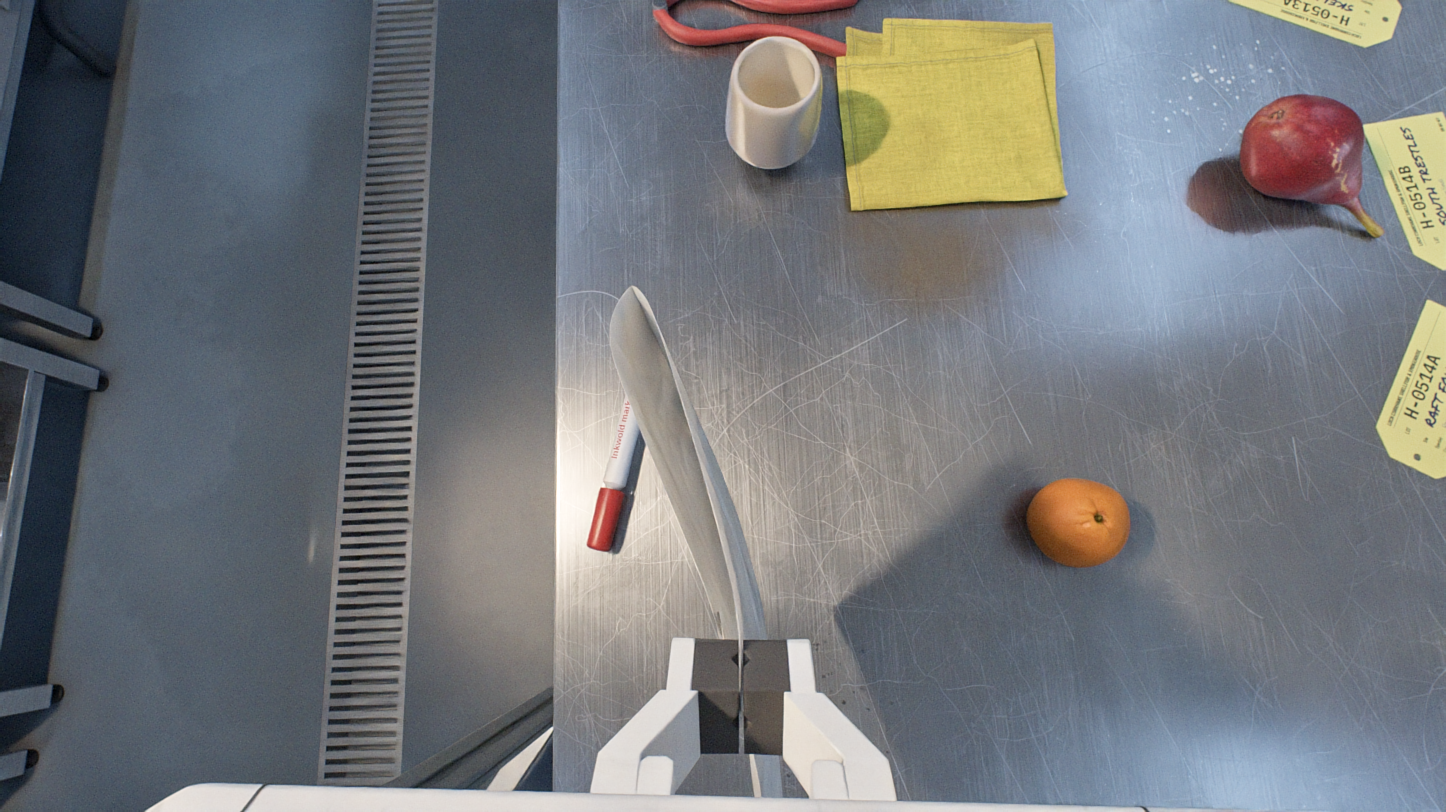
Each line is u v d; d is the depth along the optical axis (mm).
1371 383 529
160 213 1628
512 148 1621
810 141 551
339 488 1472
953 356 549
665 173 593
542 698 1107
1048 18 607
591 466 544
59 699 1403
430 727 1364
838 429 541
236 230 1609
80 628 1436
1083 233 565
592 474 542
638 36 622
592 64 618
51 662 1424
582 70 618
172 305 1577
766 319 562
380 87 1672
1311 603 499
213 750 1374
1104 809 117
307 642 1409
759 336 559
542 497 1448
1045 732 490
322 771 1357
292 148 1647
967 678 499
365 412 1505
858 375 549
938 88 593
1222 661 494
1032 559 514
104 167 1660
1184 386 535
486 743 849
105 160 1664
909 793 486
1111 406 535
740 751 496
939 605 510
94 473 1503
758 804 120
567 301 573
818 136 594
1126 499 520
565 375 560
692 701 152
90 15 1753
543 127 1628
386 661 1395
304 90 1679
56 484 1502
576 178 596
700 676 156
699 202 586
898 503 527
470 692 1374
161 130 1674
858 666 504
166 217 1625
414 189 1614
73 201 1645
